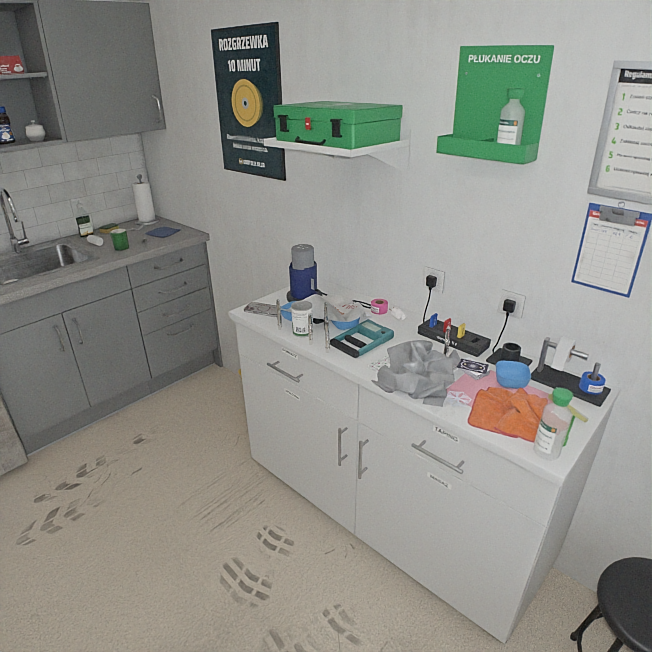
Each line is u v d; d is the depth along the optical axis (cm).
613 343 139.5
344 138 146.6
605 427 149.4
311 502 205.3
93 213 278.4
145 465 238.0
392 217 179.3
